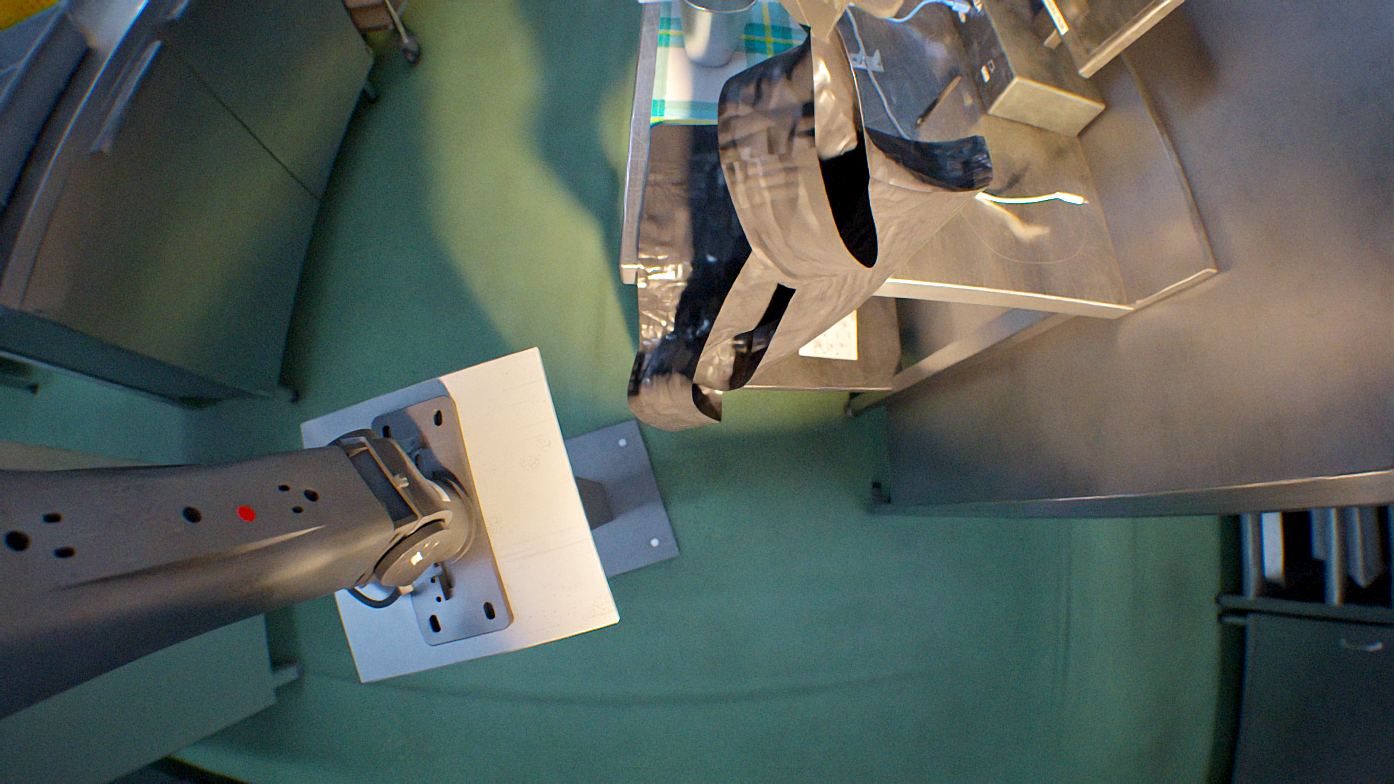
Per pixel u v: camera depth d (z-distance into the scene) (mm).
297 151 1057
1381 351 216
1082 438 594
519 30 1582
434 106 1475
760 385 1050
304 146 1082
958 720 1201
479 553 353
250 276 951
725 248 443
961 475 900
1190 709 1250
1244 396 354
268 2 799
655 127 470
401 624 342
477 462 377
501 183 1427
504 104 1496
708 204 454
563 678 1146
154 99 578
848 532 1297
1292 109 265
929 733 1187
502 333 1326
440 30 1560
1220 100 341
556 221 1414
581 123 1501
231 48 735
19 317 411
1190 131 388
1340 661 815
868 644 1234
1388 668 661
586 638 1176
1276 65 269
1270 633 1091
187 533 117
